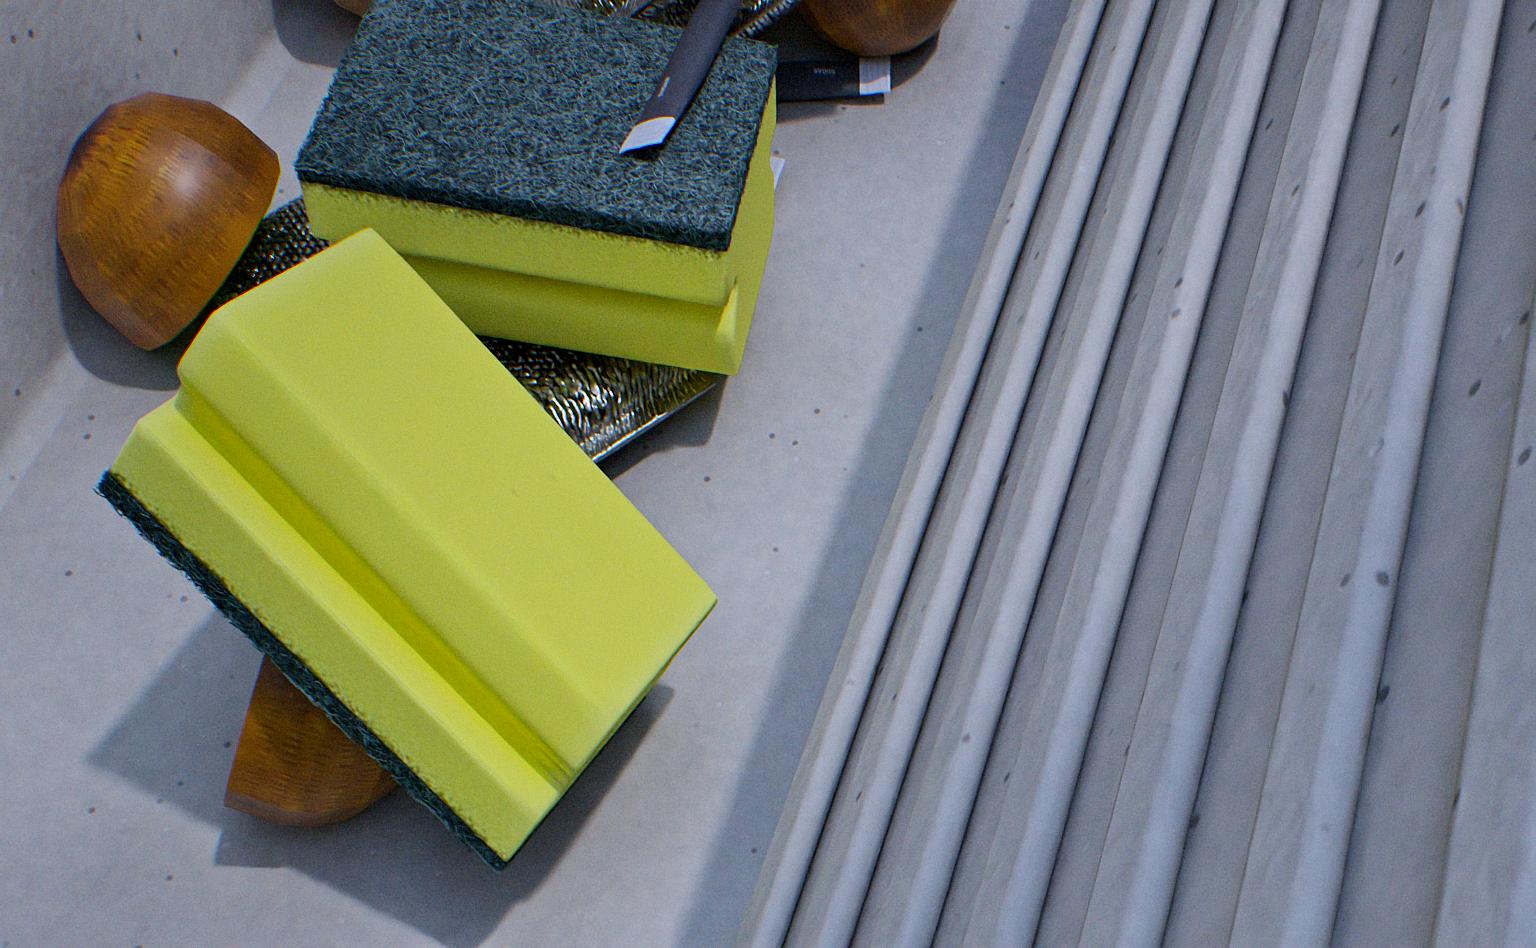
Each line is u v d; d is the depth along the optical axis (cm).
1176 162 30.6
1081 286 30.0
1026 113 53.8
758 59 46.1
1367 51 25.2
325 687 36.6
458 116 43.0
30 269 46.4
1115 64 35.0
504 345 46.0
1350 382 20.1
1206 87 31.1
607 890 41.5
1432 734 16.5
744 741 43.4
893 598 32.0
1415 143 21.4
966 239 51.4
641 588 39.3
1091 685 22.8
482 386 38.7
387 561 35.7
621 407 46.1
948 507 30.6
